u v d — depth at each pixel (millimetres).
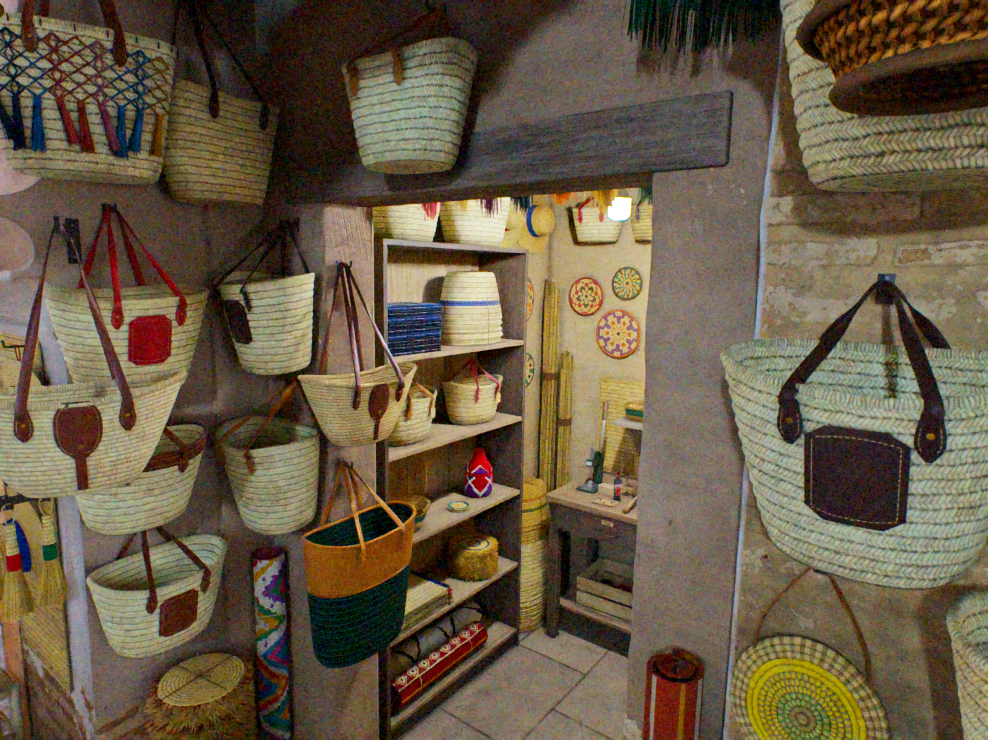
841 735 956
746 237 1150
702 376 1228
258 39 1984
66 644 1908
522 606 3342
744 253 1156
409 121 1351
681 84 1191
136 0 1734
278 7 1908
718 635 1267
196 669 1941
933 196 845
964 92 619
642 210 3090
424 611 2641
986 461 686
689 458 1267
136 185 1780
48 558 1740
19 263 1652
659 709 1206
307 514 1945
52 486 1199
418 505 2704
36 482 1186
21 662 2263
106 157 1444
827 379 917
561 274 3629
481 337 2779
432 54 1309
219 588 2118
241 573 2146
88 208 1691
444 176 1554
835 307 929
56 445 1182
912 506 726
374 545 1916
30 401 1281
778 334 988
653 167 1226
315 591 1861
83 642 1840
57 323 1543
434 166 1456
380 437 1946
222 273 1981
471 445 3229
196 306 1740
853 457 734
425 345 2481
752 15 1074
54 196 1625
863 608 953
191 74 1871
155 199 1824
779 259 975
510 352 3062
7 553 1667
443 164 1427
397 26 1619
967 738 747
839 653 958
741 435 876
